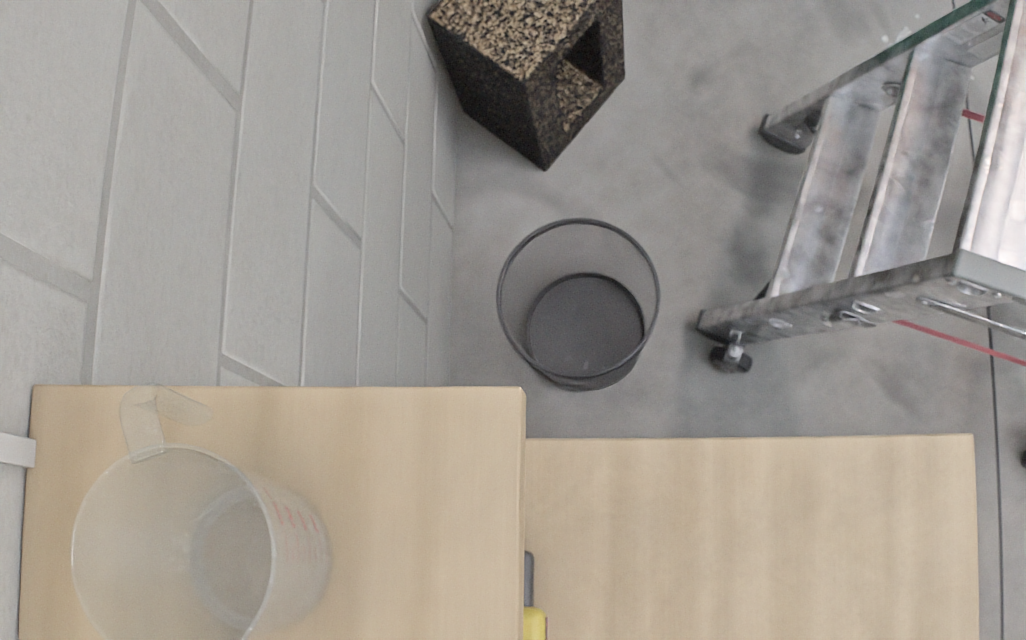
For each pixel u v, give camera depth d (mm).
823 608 1015
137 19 736
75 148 654
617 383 1991
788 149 2030
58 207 634
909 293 1329
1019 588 1824
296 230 1114
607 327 2012
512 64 1712
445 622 541
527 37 1718
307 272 1156
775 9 2119
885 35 2081
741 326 1815
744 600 1025
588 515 1060
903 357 1941
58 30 627
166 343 790
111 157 706
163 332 785
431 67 1874
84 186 666
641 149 2084
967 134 2019
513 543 546
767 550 1033
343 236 1295
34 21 598
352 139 1337
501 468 555
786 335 1763
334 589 550
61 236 638
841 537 1028
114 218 707
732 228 2030
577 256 1931
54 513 576
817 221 1719
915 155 1479
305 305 1148
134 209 738
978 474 1879
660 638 1026
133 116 734
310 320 1159
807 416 1938
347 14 1311
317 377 1182
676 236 2039
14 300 584
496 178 2104
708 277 2015
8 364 576
